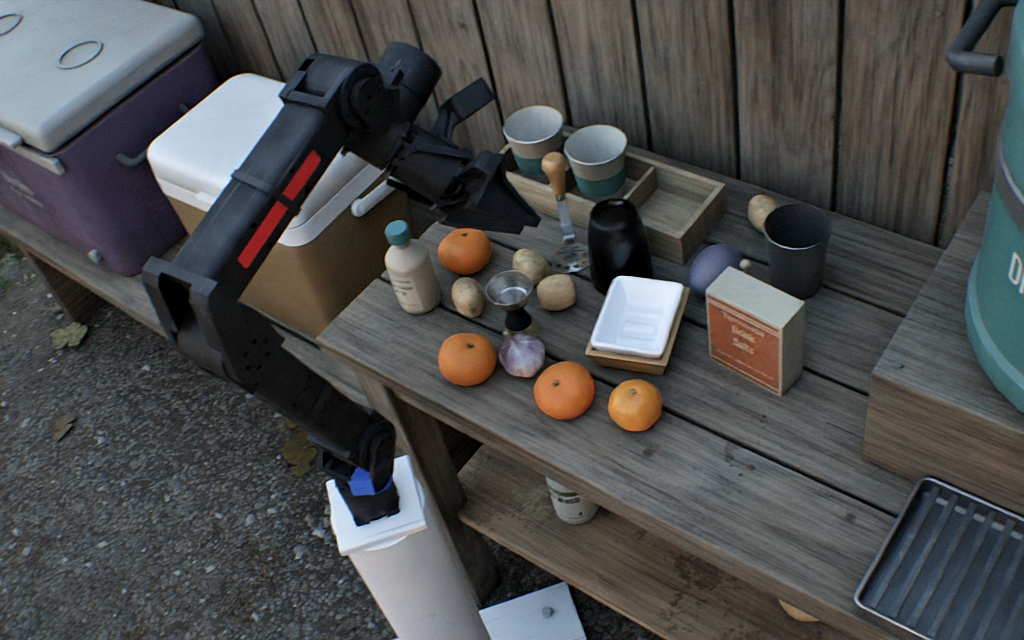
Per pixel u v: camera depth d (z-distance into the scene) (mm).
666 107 1432
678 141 1465
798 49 1222
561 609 1811
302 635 1875
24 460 2285
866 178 1294
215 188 1619
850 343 1204
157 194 1977
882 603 979
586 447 1171
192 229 1800
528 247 1407
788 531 1056
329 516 2042
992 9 839
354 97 924
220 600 1953
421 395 1269
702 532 1073
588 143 1409
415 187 1023
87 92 1776
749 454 1127
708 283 1252
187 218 1777
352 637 1856
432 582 1272
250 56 2054
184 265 864
